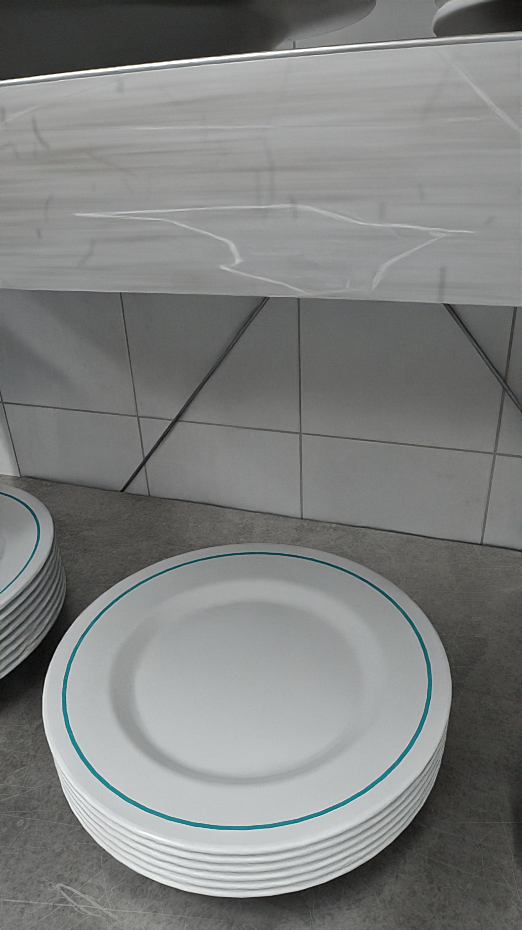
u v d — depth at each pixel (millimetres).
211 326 594
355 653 414
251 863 294
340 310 545
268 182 95
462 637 484
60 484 732
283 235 98
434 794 369
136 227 105
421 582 545
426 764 321
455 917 308
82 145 102
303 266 99
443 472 583
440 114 83
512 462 556
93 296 622
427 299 95
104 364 655
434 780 352
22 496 559
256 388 608
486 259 90
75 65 197
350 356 562
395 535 610
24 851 349
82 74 96
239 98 91
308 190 94
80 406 691
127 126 98
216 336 597
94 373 665
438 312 519
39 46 189
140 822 299
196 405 640
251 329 582
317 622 443
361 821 296
